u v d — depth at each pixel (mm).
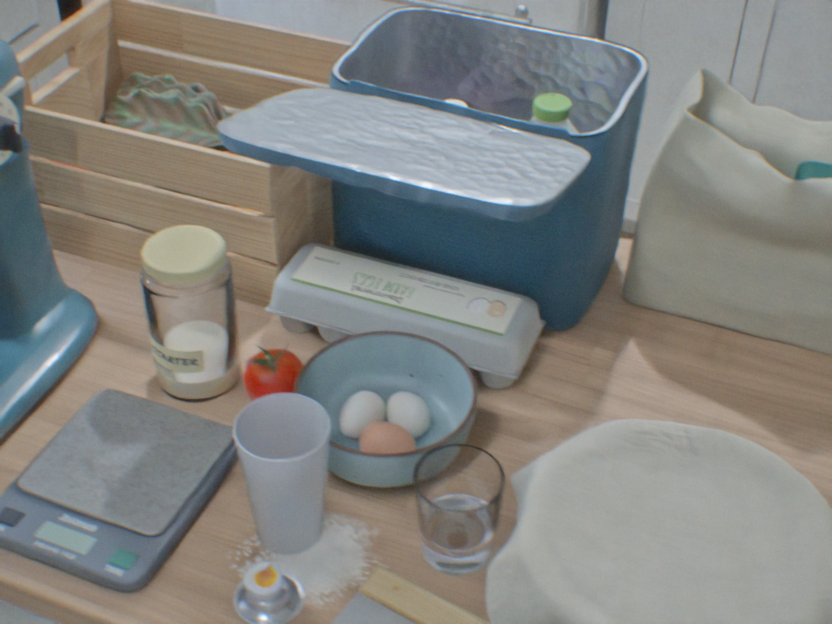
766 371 1336
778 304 1335
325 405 1250
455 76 1471
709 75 1363
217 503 1172
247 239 1352
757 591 966
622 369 1334
